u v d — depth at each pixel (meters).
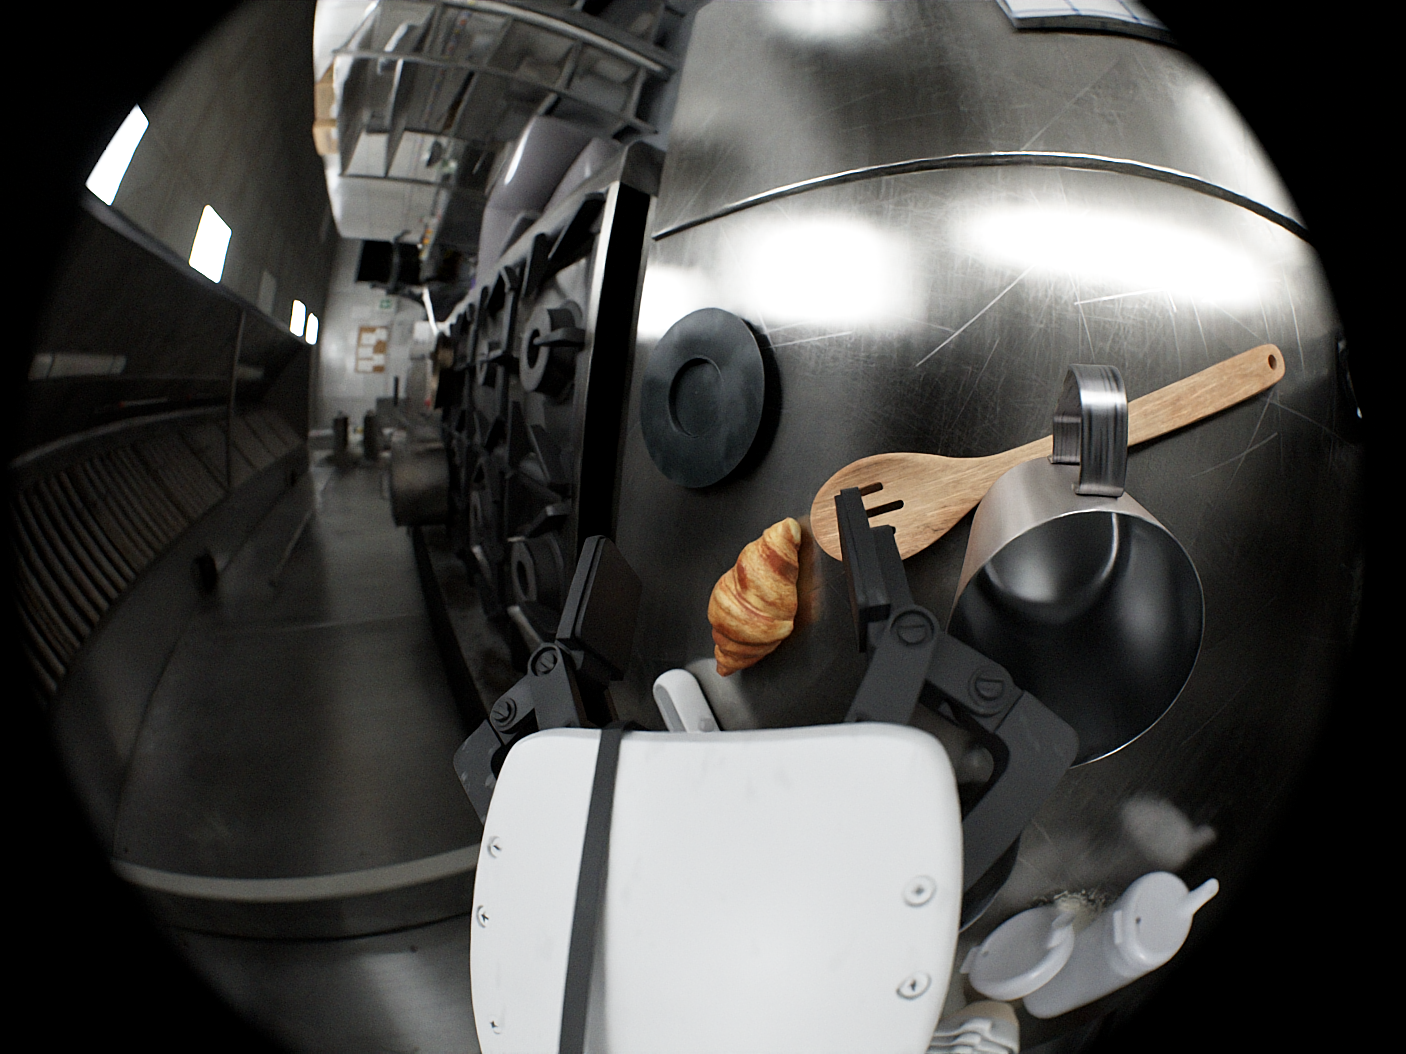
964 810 0.056
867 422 0.221
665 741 0.072
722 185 0.286
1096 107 0.060
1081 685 0.094
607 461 0.475
